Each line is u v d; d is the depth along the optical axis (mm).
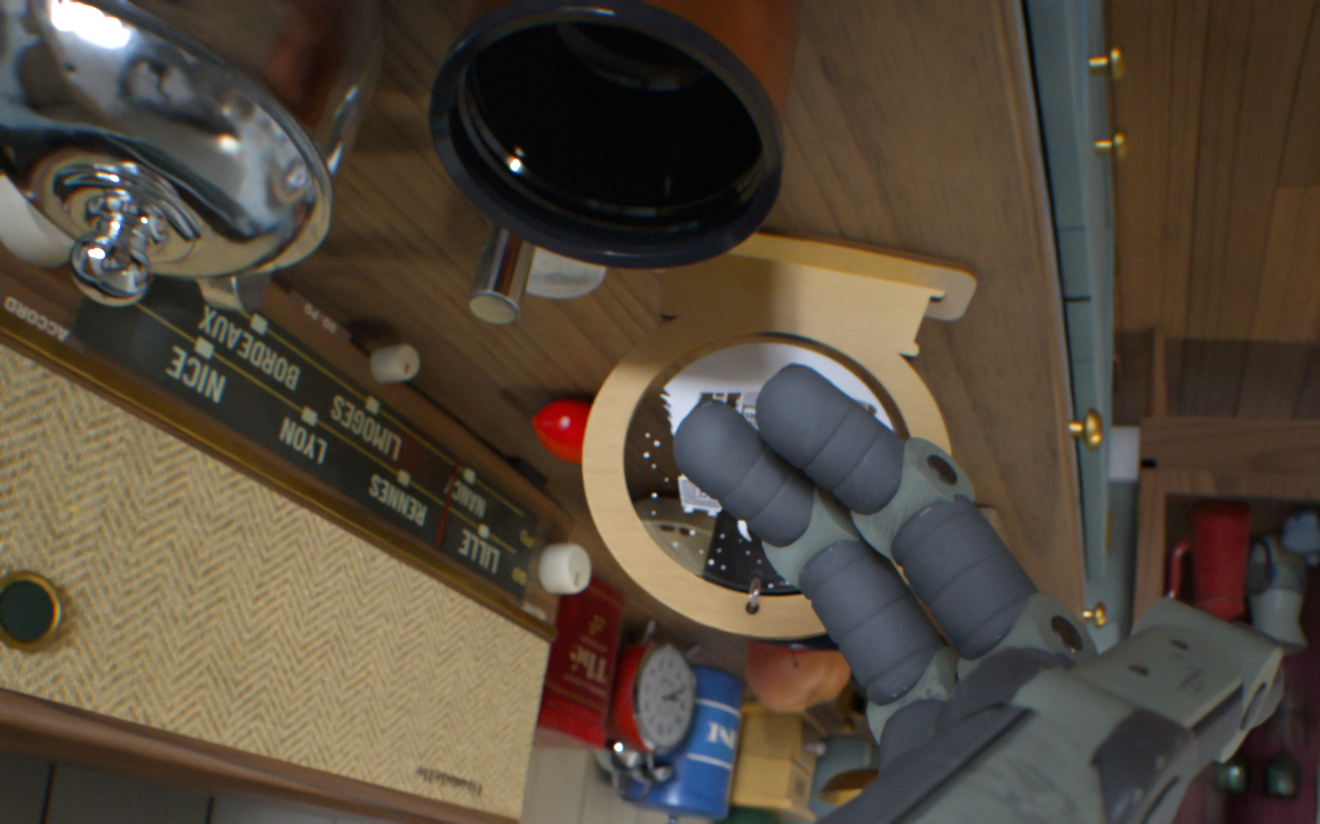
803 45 214
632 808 1014
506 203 215
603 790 953
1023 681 86
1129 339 1495
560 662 663
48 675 263
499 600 475
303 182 187
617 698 771
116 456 274
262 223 189
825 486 140
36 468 249
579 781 910
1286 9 836
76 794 443
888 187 264
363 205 297
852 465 134
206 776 338
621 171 229
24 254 231
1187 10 861
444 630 442
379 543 397
